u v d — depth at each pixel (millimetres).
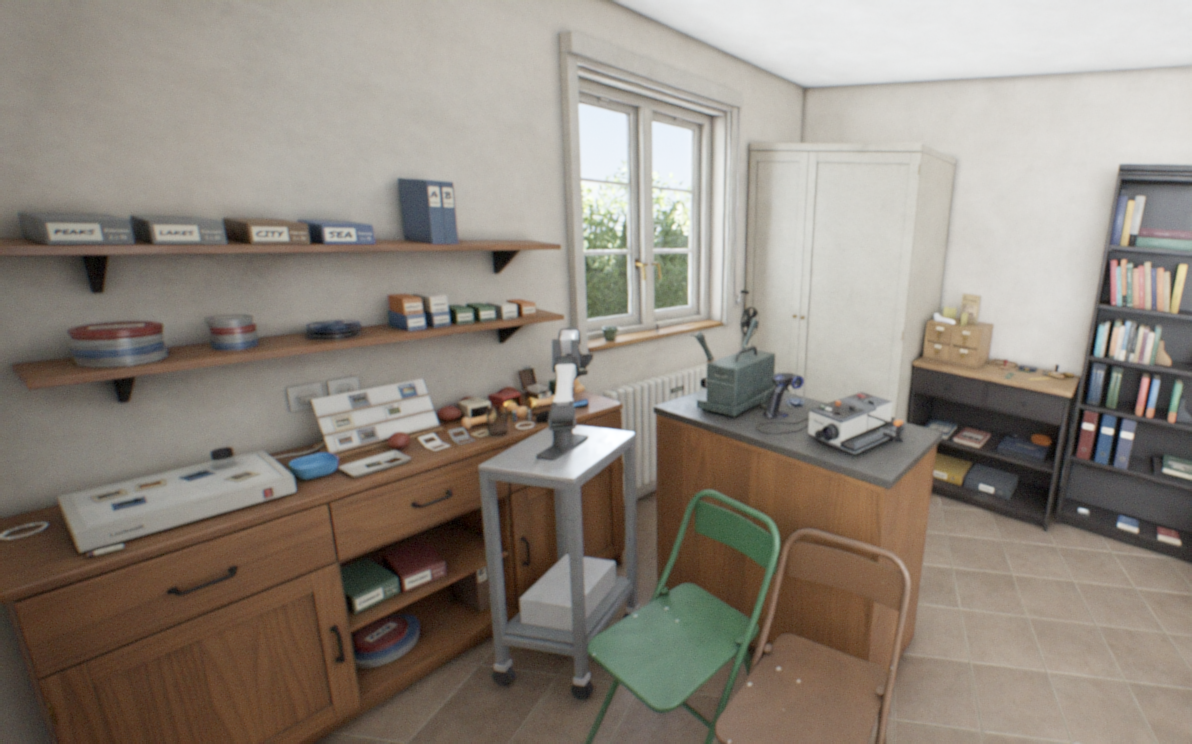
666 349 3182
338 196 1788
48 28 1282
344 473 1654
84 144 1352
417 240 1902
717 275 3505
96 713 1234
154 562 1272
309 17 1658
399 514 1703
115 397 1461
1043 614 2464
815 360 3531
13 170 1274
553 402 1862
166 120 1456
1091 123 3078
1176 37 2443
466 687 1885
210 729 1412
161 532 1323
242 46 1550
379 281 1924
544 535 2178
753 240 3604
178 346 1526
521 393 2433
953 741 1822
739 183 3489
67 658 1185
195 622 1348
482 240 2161
